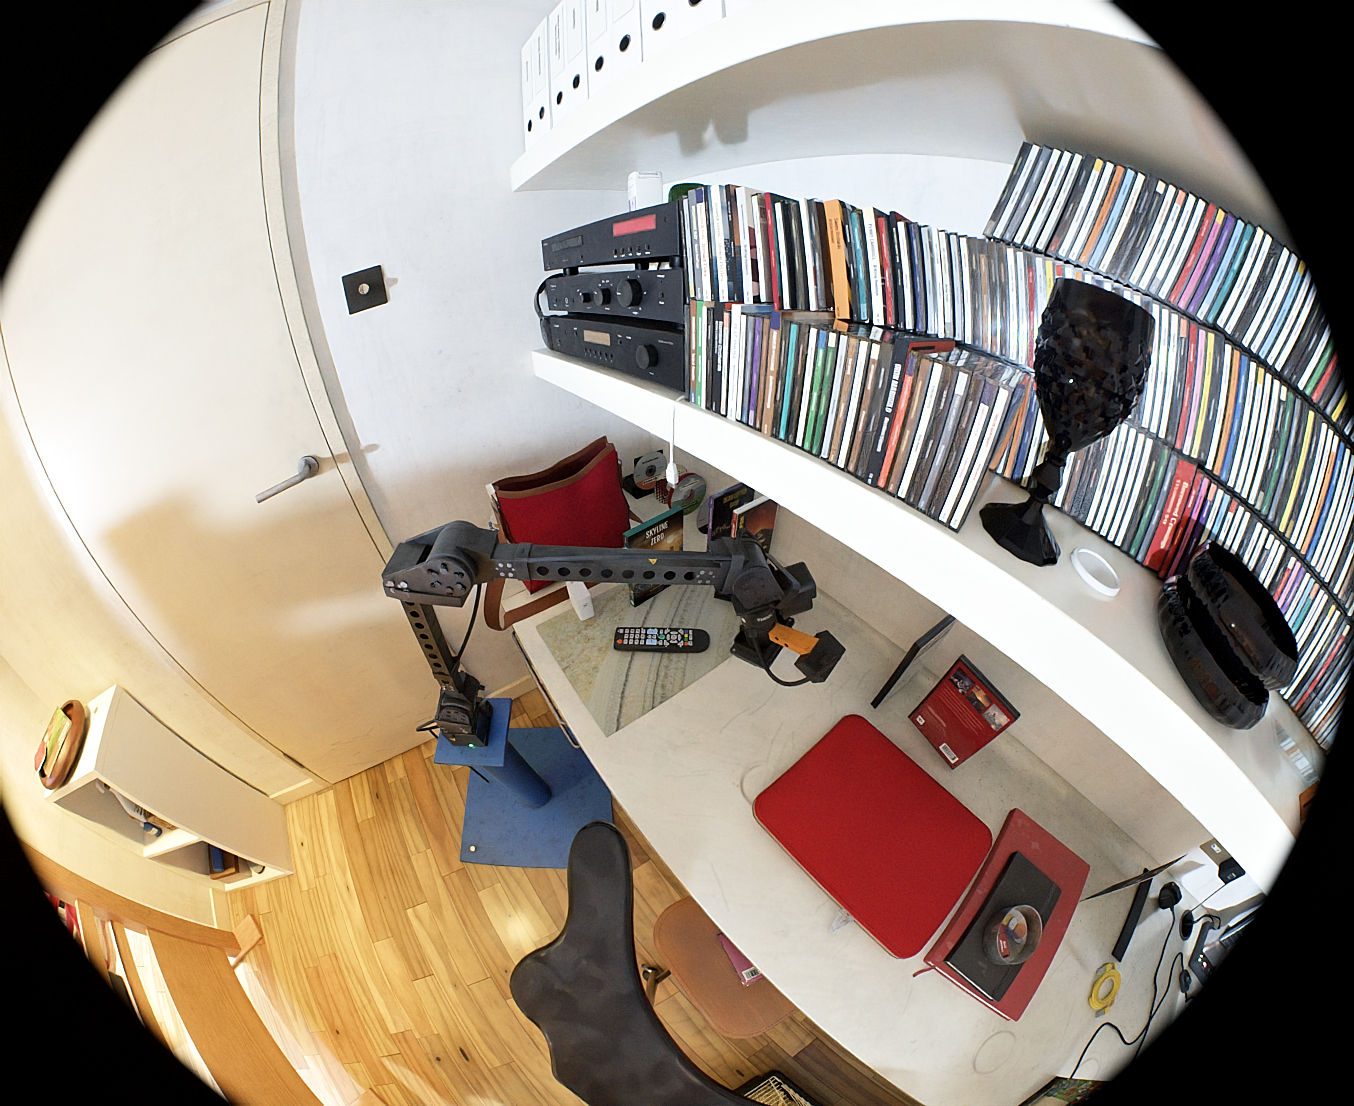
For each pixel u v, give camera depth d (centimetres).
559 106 41.1
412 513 86.9
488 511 100.3
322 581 76.8
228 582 58.9
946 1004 18.9
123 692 37.4
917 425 25.8
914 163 31.0
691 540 100.2
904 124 22.6
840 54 13.4
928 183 31.5
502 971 64.4
